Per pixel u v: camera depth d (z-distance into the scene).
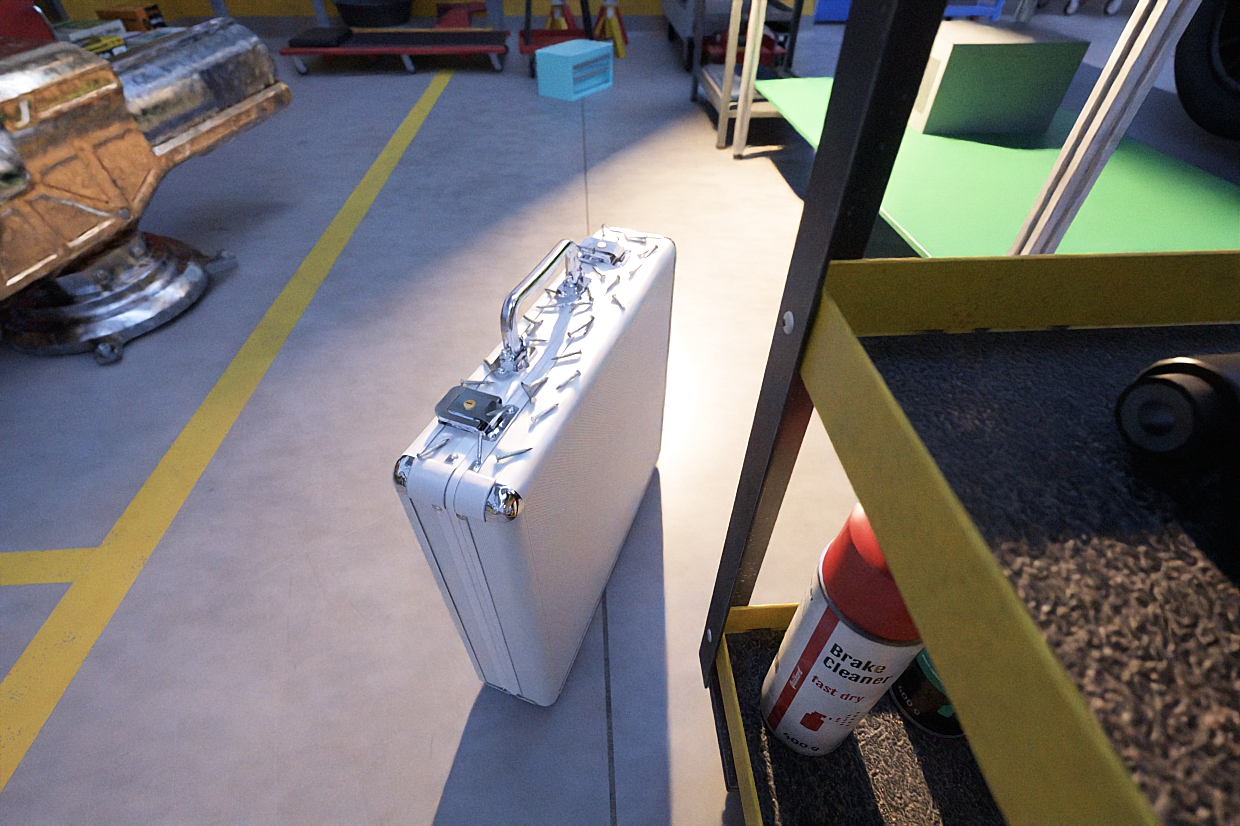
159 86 1.118
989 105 1.290
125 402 0.955
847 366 0.200
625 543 0.758
